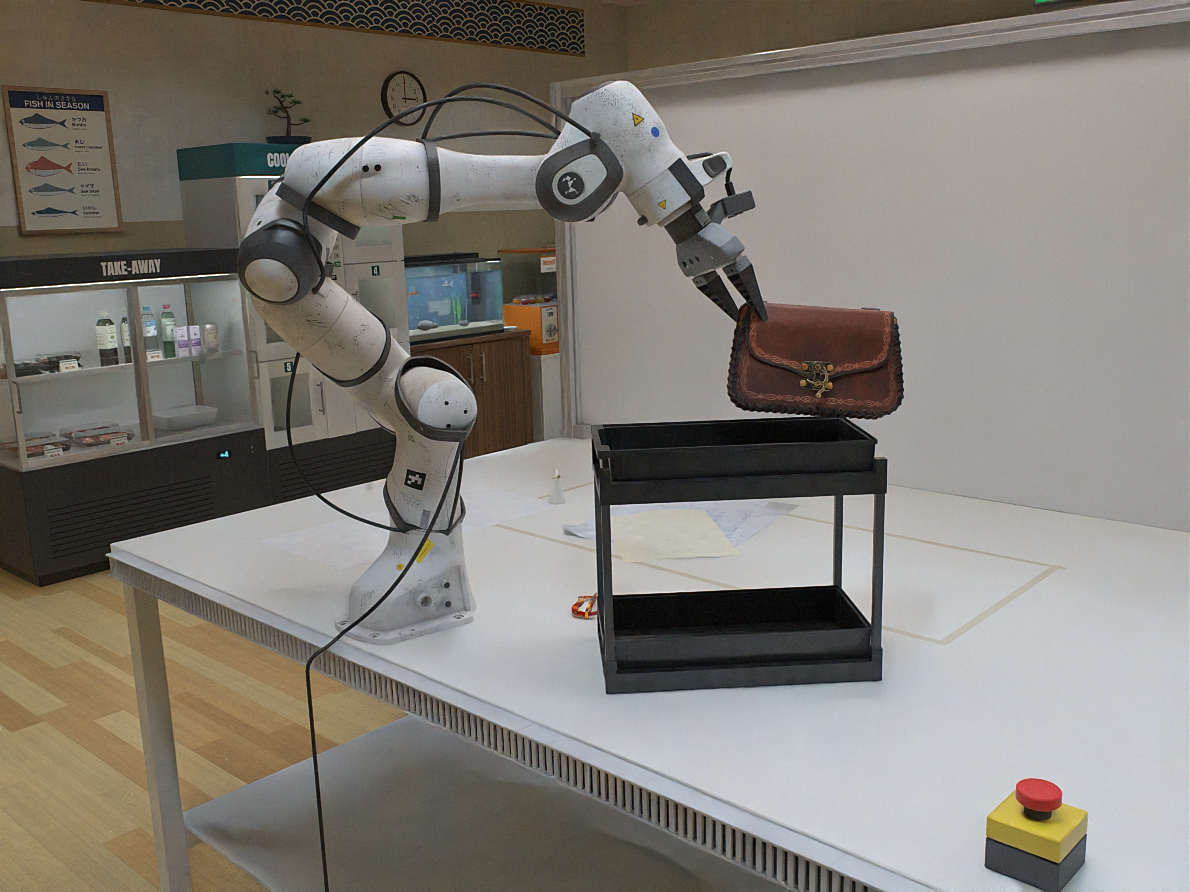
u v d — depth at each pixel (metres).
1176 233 1.961
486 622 1.697
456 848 2.184
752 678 1.435
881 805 1.150
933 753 1.254
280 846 2.210
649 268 2.802
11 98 4.819
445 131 6.601
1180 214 1.952
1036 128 2.095
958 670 1.471
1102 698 1.377
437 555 1.684
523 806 2.330
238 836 2.251
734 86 2.536
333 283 1.564
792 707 1.379
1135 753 1.240
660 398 2.851
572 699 1.421
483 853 2.164
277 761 3.048
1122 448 2.088
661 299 2.792
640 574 1.895
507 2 6.828
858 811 1.140
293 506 2.413
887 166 2.314
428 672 1.519
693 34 7.308
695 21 7.280
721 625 1.611
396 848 2.190
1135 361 2.045
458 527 1.714
